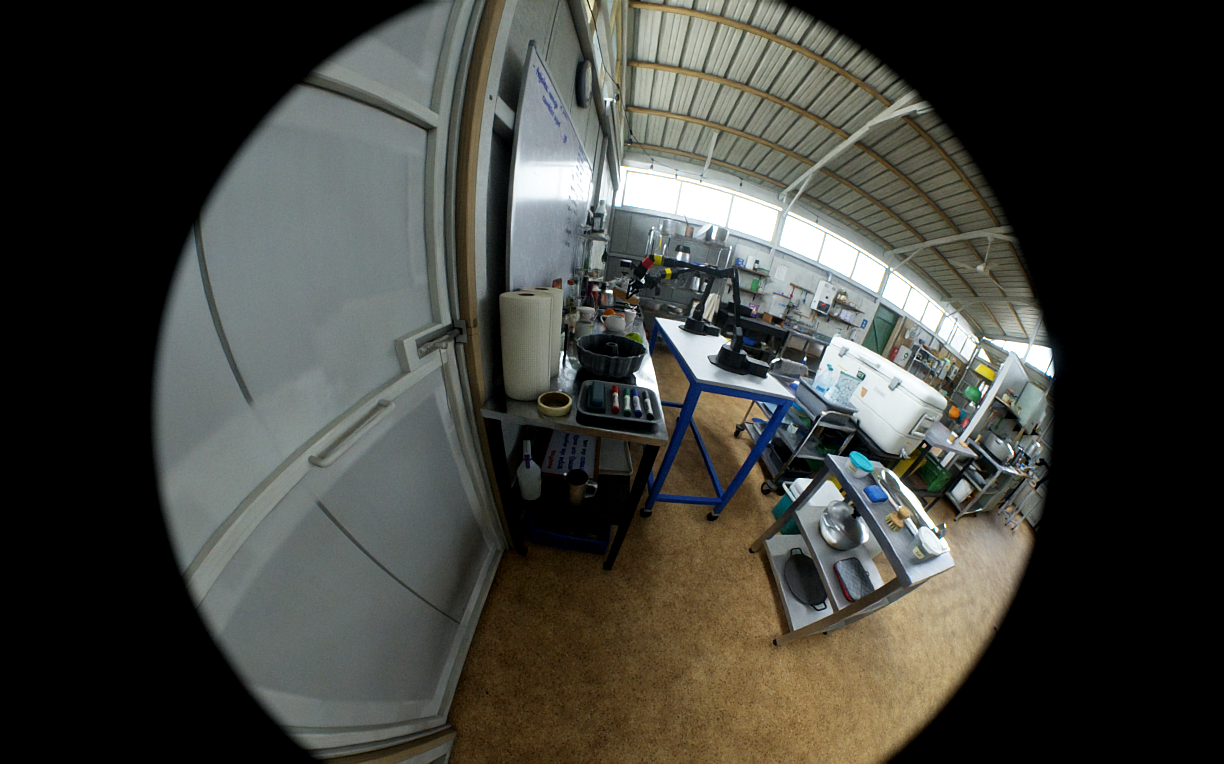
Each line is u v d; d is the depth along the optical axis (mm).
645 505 1365
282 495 174
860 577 652
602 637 852
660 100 1760
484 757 385
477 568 865
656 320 1749
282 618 140
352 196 197
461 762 346
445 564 629
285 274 153
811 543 833
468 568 785
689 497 1318
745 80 1165
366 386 332
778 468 1626
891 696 390
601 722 563
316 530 236
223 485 104
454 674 590
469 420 664
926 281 2802
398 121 191
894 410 1000
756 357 4336
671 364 3628
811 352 3589
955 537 1138
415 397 467
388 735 216
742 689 649
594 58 598
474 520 824
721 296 3821
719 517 1454
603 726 550
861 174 1658
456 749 382
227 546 89
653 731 536
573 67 561
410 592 457
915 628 640
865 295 3254
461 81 213
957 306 2622
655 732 532
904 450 1013
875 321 3503
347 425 282
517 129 398
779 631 852
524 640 797
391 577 398
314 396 235
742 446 2128
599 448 1135
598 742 497
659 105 1844
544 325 588
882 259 2757
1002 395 953
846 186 2018
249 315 122
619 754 460
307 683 129
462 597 733
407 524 465
